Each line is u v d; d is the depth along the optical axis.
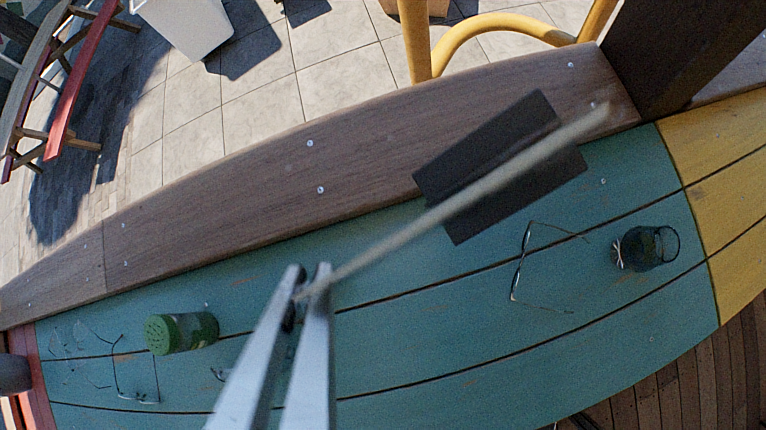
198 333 0.422
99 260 0.495
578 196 0.435
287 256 0.484
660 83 0.327
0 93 2.984
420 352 0.425
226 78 1.805
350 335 0.445
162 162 1.761
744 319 1.007
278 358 0.092
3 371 0.435
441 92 0.448
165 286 0.510
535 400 0.383
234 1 1.993
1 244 2.159
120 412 0.471
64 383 0.513
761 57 0.362
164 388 0.469
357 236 0.474
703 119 0.417
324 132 0.463
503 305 0.421
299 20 1.813
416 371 0.420
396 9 1.646
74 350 0.524
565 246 0.423
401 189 0.427
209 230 0.461
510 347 0.407
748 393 0.886
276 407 0.444
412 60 0.959
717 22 0.189
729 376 0.958
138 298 0.516
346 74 1.656
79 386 0.502
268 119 1.674
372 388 0.423
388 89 1.596
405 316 0.439
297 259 0.481
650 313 0.377
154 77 1.968
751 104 0.397
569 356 0.389
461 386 0.405
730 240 0.366
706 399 0.968
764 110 0.386
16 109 1.293
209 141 1.715
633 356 0.368
